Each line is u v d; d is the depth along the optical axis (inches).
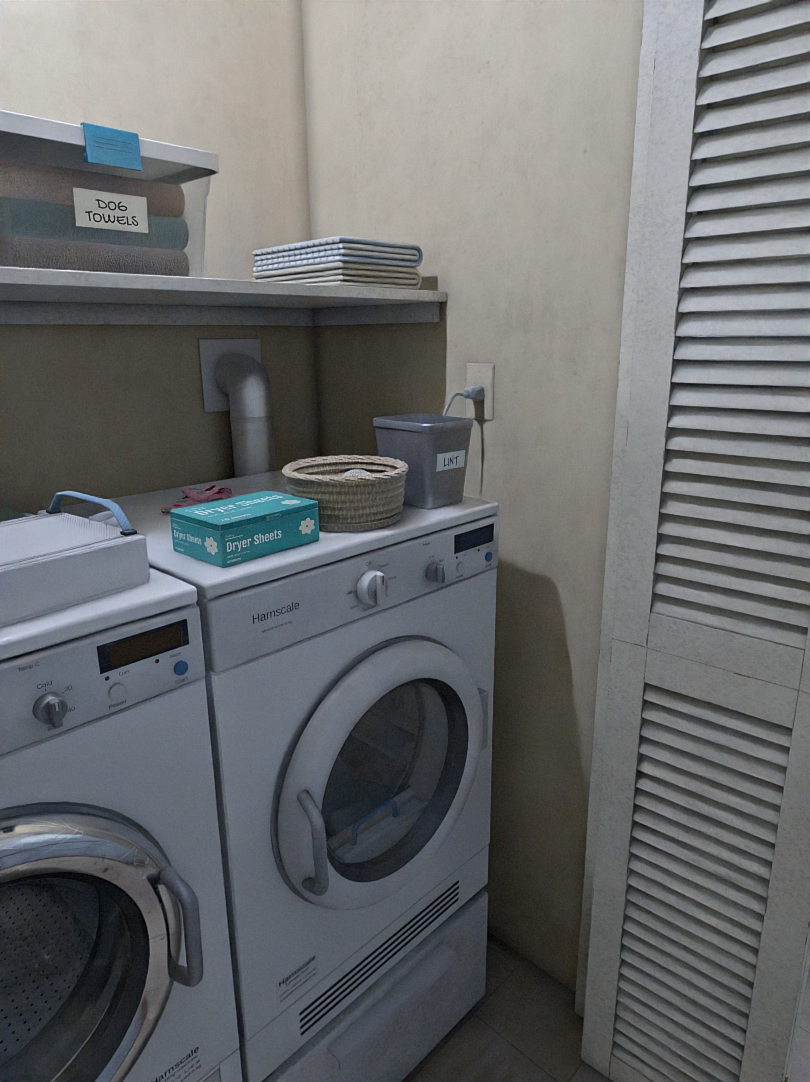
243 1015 41.47
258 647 37.10
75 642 30.13
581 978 60.02
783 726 41.60
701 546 42.50
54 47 49.62
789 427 37.79
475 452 58.96
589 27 45.50
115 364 56.60
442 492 48.63
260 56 60.78
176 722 34.50
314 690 40.78
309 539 40.70
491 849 67.15
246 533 37.23
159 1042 37.26
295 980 44.04
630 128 44.96
